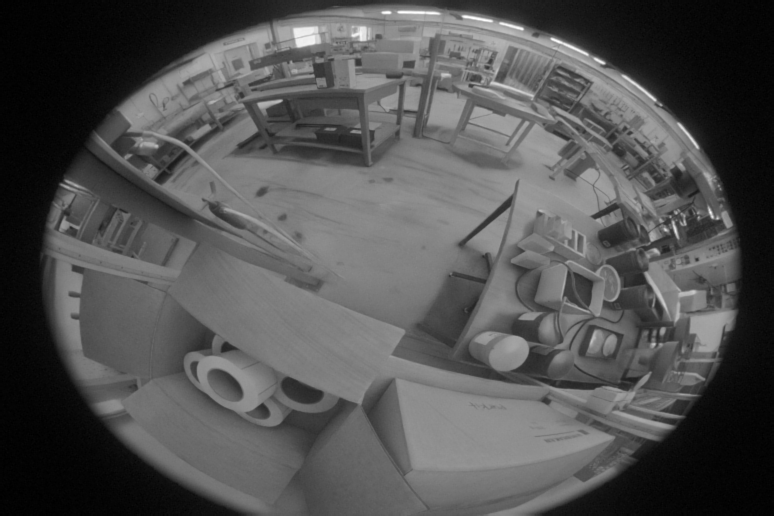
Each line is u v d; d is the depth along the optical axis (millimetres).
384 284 1212
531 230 522
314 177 1408
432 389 351
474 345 408
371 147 1269
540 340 340
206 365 226
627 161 1531
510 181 1473
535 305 465
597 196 1536
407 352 671
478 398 339
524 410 278
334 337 246
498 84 2892
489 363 330
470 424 204
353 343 245
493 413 256
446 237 1301
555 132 1951
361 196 1364
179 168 1520
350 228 1297
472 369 656
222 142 1622
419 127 1428
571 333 445
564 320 349
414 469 86
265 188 1378
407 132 1605
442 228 1317
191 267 260
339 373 228
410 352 671
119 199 100
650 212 406
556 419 216
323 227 1294
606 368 407
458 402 298
